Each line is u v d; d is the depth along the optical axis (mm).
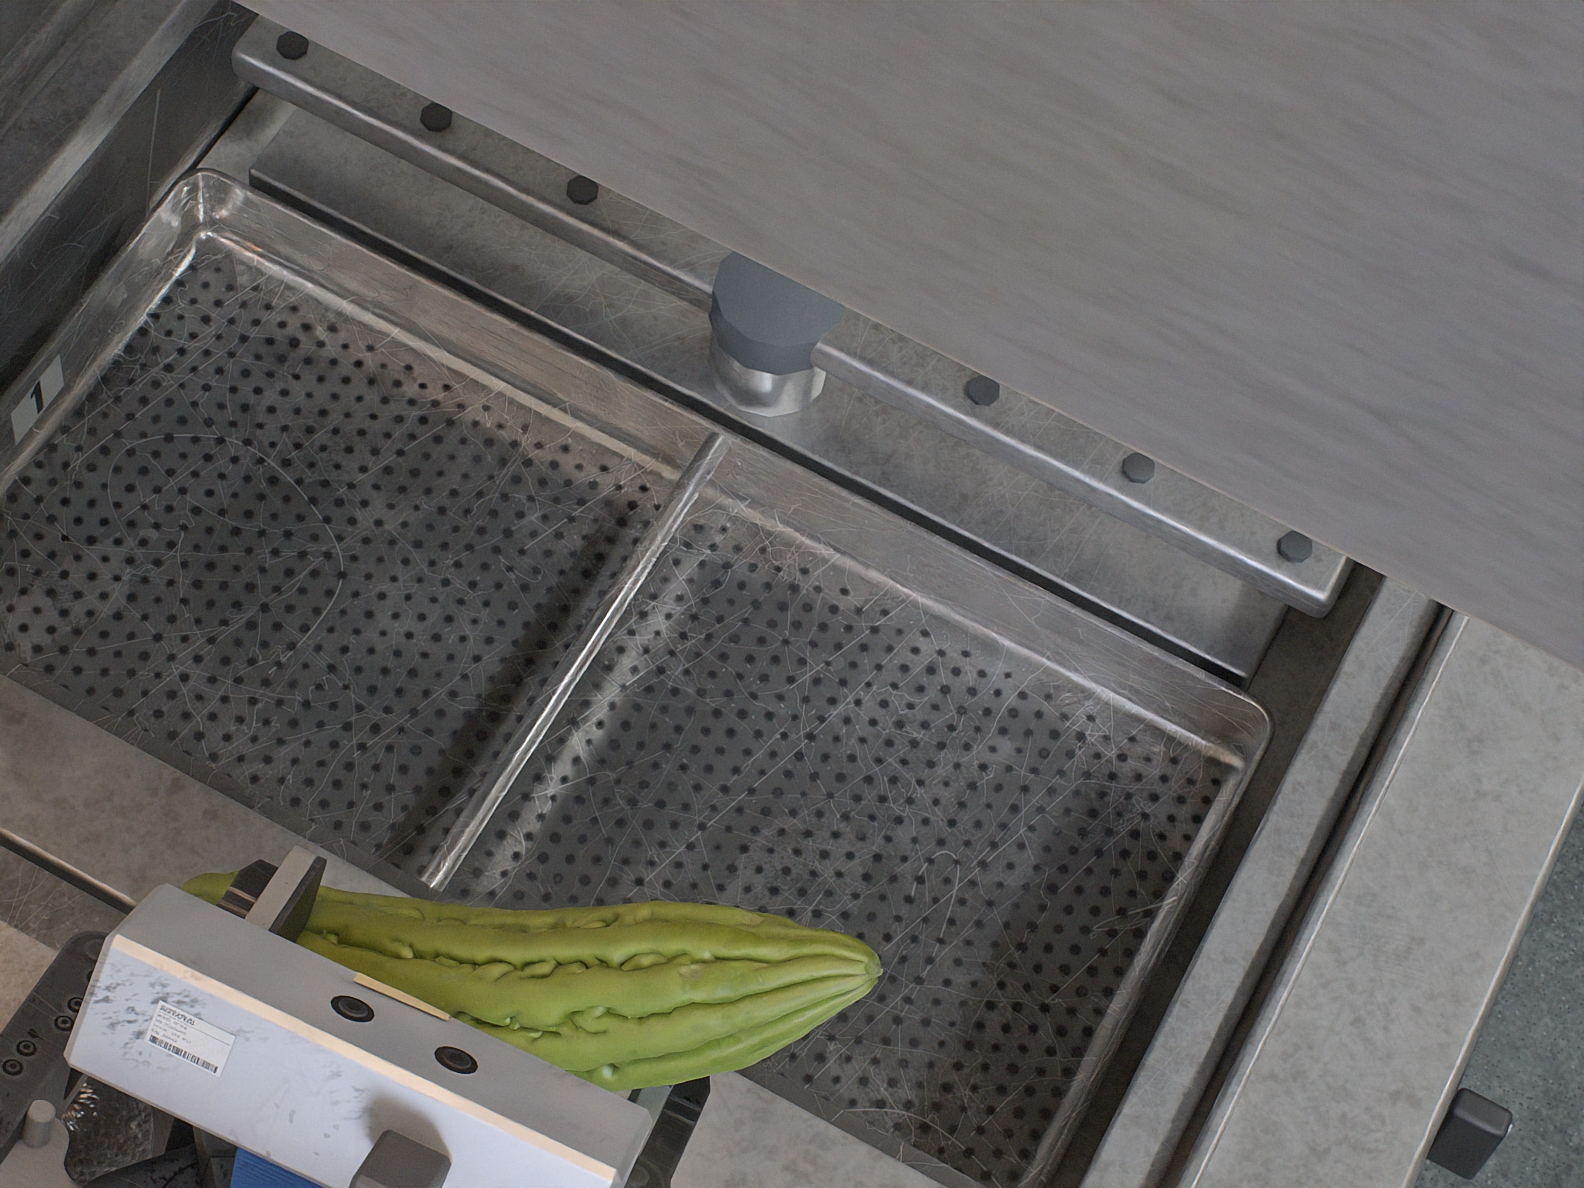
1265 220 535
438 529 1203
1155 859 1167
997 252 574
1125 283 564
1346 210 524
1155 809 1177
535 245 1231
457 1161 527
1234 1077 1000
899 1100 1112
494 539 1204
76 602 1173
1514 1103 1979
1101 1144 1002
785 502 1208
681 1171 985
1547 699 1099
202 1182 586
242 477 1206
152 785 1030
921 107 555
